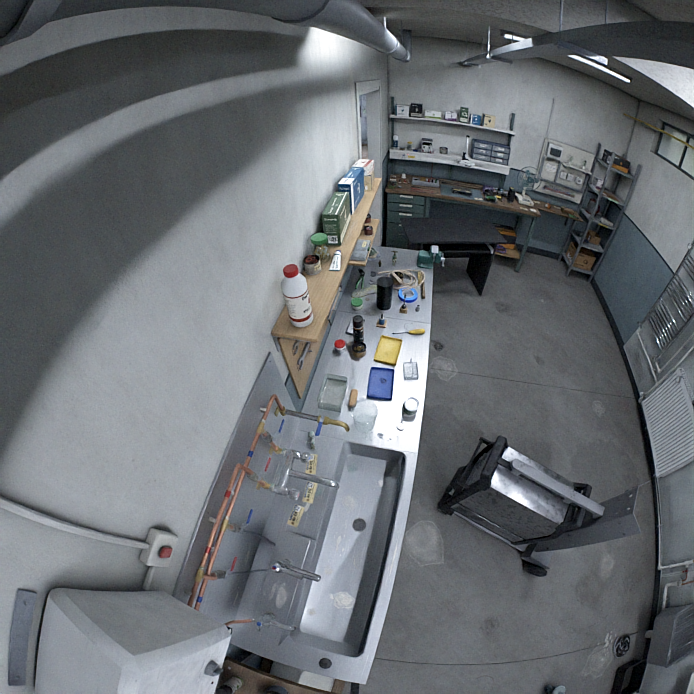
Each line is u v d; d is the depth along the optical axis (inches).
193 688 9.61
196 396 25.18
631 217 87.42
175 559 21.64
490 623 49.91
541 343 106.64
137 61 9.77
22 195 7.13
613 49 9.17
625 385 88.86
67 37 4.51
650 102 48.02
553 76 70.92
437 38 76.29
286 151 33.07
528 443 82.09
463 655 45.12
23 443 8.85
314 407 58.03
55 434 11.10
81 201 10.83
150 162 14.78
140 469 18.26
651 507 56.42
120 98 10.26
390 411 56.37
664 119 45.54
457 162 115.88
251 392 35.76
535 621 46.80
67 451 11.87
